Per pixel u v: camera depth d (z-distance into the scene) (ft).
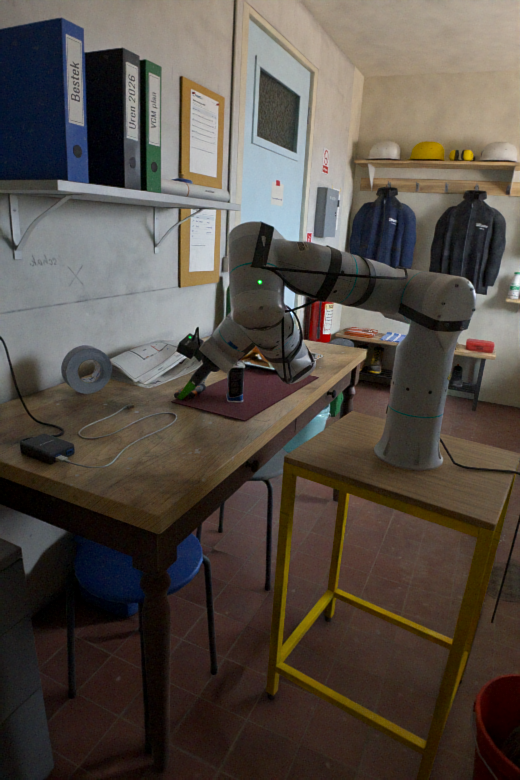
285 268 2.845
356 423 4.414
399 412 3.586
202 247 6.921
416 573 6.282
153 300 6.195
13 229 4.190
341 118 11.377
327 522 7.310
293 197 9.847
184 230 6.458
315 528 7.145
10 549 2.955
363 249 13.150
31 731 3.325
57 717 4.145
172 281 6.491
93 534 3.322
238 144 7.375
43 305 4.653
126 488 3.097
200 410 4.479
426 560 6.549
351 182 12.986
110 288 5.448
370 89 12.408
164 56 5.518
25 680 3.196
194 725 4.167
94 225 5.056
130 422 4.121
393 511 7.695
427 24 8.978
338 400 11.512
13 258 4.259
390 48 10.323
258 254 2.878
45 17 4.061
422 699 4.519
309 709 4.375
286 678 4.682
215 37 6.330
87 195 3.967
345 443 3.980
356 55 10.890
